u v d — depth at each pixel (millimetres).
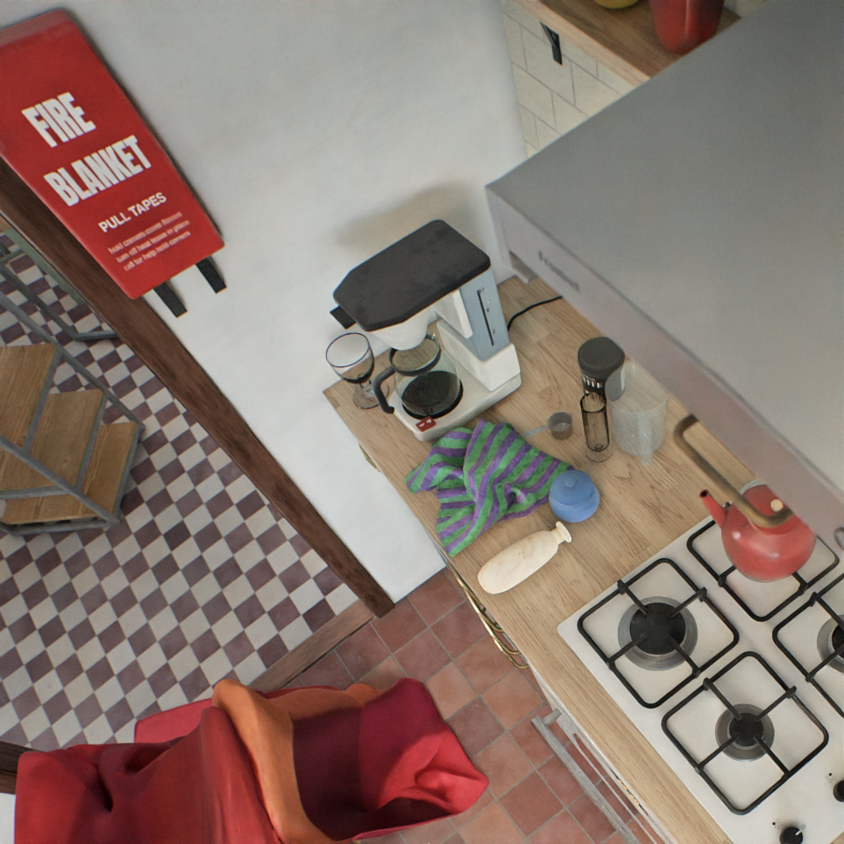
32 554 2291
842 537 410
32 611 2222
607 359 1283
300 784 1464
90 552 2293
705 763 1114
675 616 1205
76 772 1396
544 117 1114
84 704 2119
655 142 411
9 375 1957
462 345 1276
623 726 1180
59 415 2173
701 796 1141
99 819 1391
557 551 1274
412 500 1306
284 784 1386
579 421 1360
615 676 1199
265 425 1355
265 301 1140
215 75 841
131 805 1392
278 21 841
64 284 2567
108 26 751
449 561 1388
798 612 1219
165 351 1066
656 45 666
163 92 821
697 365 418
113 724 2100
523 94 1113
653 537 1283
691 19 589
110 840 1368
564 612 1239
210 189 937
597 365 1279
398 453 1339
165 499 2358
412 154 1101
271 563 2275
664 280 421
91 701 2123
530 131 1179
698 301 413
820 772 1153
